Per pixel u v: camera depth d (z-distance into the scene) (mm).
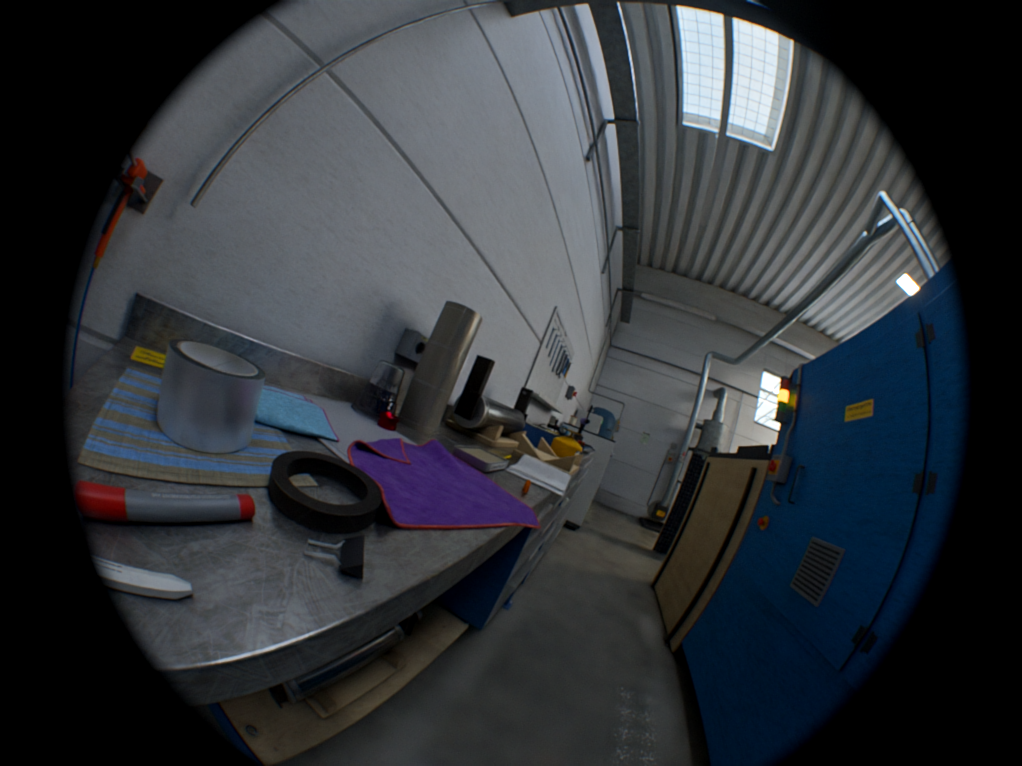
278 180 245
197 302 204
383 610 111
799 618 296
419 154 473
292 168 254
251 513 101
